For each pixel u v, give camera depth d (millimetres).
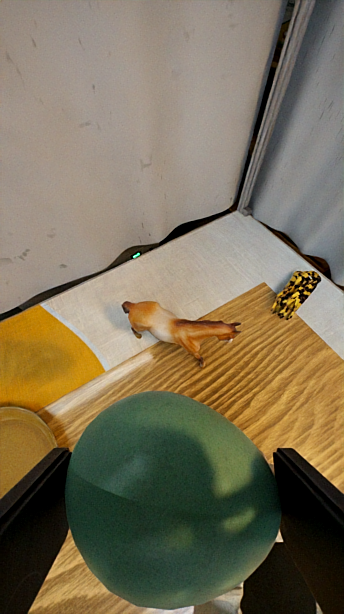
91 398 396
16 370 433
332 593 53
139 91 310
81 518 59
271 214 552
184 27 296
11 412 378
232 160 495
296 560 67
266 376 395
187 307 476
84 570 292
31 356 445
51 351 448
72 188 366
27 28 232
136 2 249
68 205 379
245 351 419
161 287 506
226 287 495
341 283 472
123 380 408
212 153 458
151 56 294
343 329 429
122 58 276
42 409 393
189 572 52
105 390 402
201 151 447
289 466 71
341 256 465
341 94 337
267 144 462
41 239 407
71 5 234
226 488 60
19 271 448
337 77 330
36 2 225
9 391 414
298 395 376
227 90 373
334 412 361
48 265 464
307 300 465
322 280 487
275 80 377
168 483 57
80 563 296
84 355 439
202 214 599
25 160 300
